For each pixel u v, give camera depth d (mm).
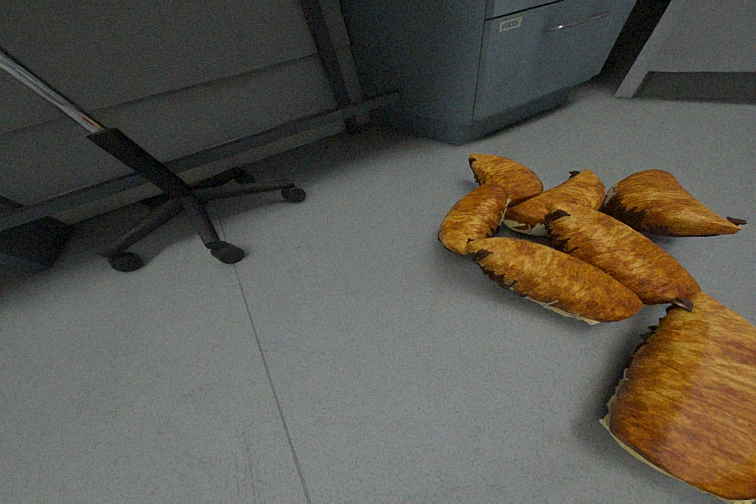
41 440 295
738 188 398
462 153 661
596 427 219
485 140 696
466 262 383
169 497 235
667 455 156
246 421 272
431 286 361
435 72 587
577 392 239
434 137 752
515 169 421
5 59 309
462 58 511
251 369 315
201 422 279
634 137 568
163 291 457
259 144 636
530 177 401
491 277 291
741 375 172
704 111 601
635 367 209
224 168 870
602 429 217
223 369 322
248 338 350
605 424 198
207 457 253
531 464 209
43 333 431
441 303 337
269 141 643
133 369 345
